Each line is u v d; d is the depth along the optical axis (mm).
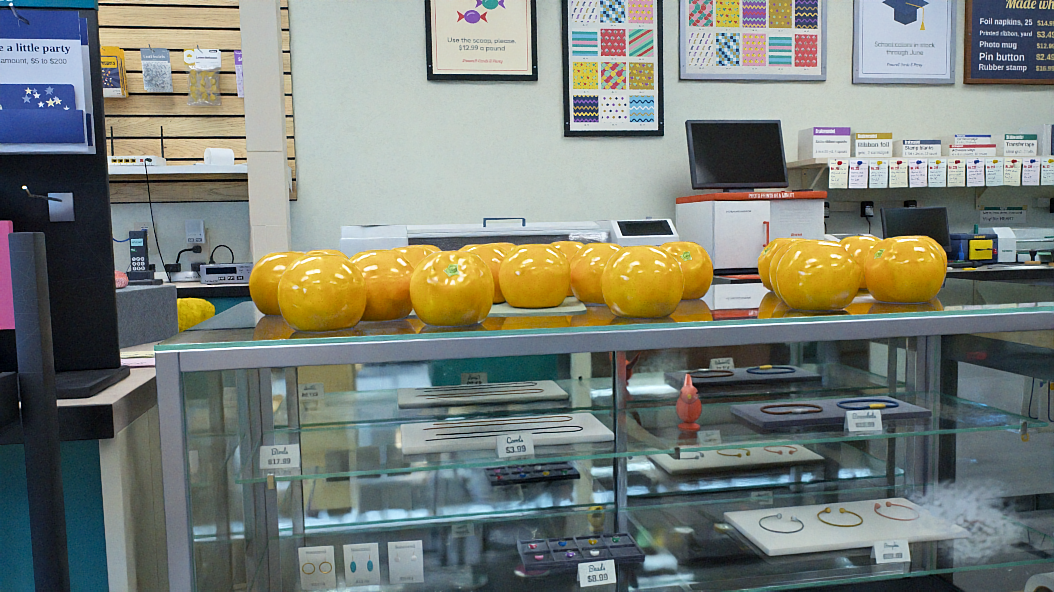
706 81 3241
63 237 872
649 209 3243
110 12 2837
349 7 2991
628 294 906
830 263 937
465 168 3108
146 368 965
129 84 2866
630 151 3211
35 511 692
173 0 2868
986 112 3458
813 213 2889
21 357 680
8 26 790
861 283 1240
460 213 3119
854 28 3314
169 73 2858
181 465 803
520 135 3133
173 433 799
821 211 2894
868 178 3391
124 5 2855
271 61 1325
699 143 3069
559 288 1034
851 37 3329
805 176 3335
